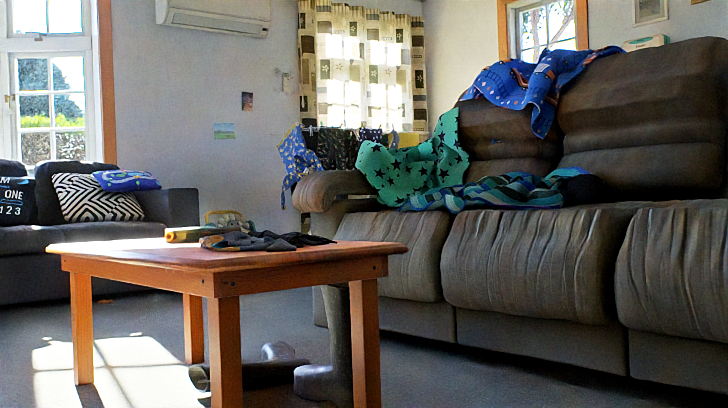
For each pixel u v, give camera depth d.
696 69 2.069
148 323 3.144
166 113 5.218
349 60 6.206
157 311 3.495
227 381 1.374
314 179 2.638
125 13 5.048
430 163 2.769
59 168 4.410
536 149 2.506
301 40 5.868
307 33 5.869
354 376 1.612
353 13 6.205
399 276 2.218
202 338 2.317
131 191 4.318
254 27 5.484
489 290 1.932
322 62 5.993
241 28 5.431
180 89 5.289
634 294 1.596
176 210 4.207
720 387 1.532
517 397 1.791
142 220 4.299
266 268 1.412
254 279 1.394
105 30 4.941
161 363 2.330
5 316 3.529
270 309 3.419
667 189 2.085
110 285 3.973
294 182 5.069
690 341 1.579
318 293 2.701
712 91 2.045
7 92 5.007
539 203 2.064
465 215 2.086
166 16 5.054
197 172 5.358
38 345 2.730
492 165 2.589
